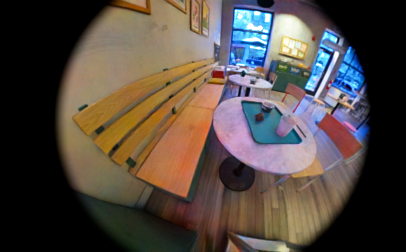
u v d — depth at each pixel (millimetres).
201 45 1422
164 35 602
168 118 959
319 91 3095
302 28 1952
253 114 511
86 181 238
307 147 333
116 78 366
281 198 707
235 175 897
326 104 2905
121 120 395
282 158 300
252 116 495
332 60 2226
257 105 598
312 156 294
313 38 1986
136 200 549
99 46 233
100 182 307
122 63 374
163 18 517
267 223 554
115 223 186
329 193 621
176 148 667
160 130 801
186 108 1100
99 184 300
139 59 472
